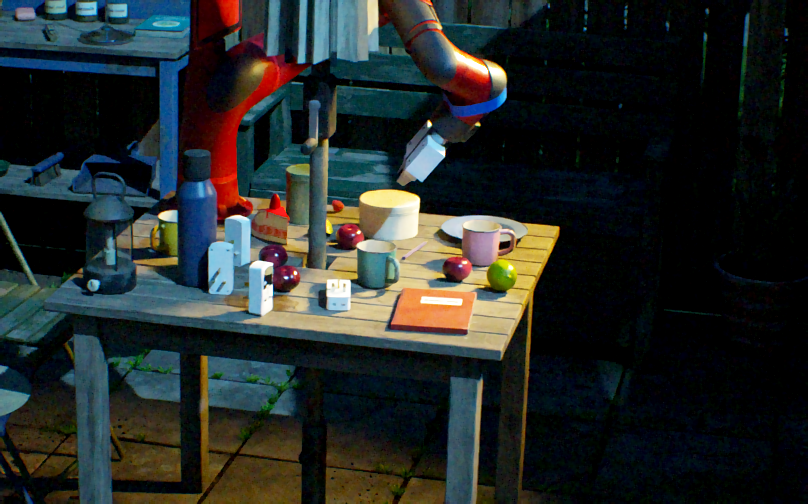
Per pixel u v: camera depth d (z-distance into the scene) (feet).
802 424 16.950
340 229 13.600
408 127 19.691
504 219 14.217
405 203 13.874
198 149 12.687
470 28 18.883
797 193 19.016
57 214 20.851
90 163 19.532
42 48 18.664
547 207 17.811
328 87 12.863
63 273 20.193
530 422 16.866
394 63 19.162
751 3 18.528
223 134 13.978
